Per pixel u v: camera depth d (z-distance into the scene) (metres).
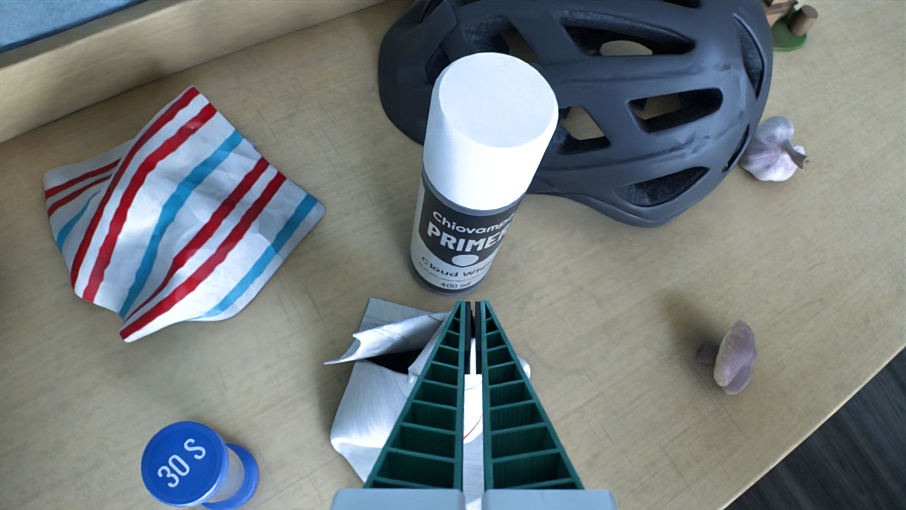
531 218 0.500
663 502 0.420
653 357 0.464
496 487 0.142
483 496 0.126
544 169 0.458
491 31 0.447
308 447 0.402
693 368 0.465
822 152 0.579
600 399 0.444
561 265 0.486
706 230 0.520
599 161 0.432
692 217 0.524
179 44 0.484
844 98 0.617
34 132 0.467
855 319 0.506
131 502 0.371
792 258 0.521
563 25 0.422
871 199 0.564
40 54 0.417
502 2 0.417
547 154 0.448
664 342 0.471
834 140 0.588
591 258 0.493
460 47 0.448
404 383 0.300
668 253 0.505
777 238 0.528
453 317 0.205
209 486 0.290
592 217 0.509
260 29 0.519
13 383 0.388
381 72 0.529
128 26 0.441
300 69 0.529
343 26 0.556
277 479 0.391
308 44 0.541
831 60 0.639
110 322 0.416
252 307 0.435
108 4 0.440
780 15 0.638
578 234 0.500
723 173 0.456
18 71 0.415
